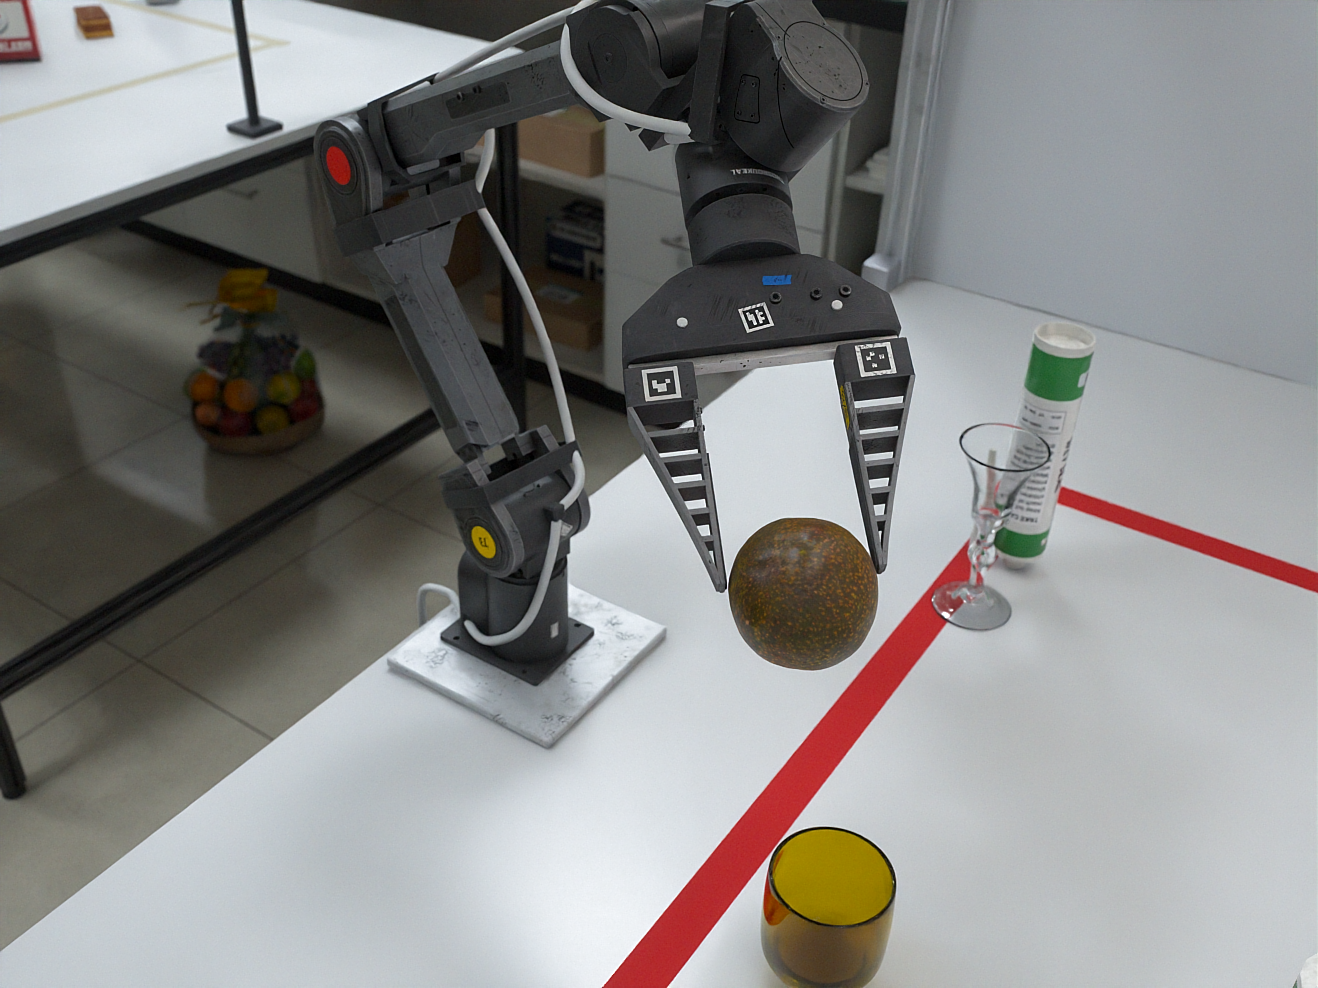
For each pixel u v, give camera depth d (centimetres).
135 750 210.7
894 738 100.0
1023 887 88.6
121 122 201.9
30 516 263.0
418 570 252.2
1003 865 90.1
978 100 155.1
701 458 64.0
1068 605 114.2
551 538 97.3
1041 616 112.9
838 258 249.8
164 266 362.6
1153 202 149.3
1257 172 141.7
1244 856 91.4
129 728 214.8
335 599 244.1
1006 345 155.1
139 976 80.7
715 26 65.7
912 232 166.2
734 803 94.0
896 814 93.6
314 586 247.2
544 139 280.7
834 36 66.6
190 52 233.9
